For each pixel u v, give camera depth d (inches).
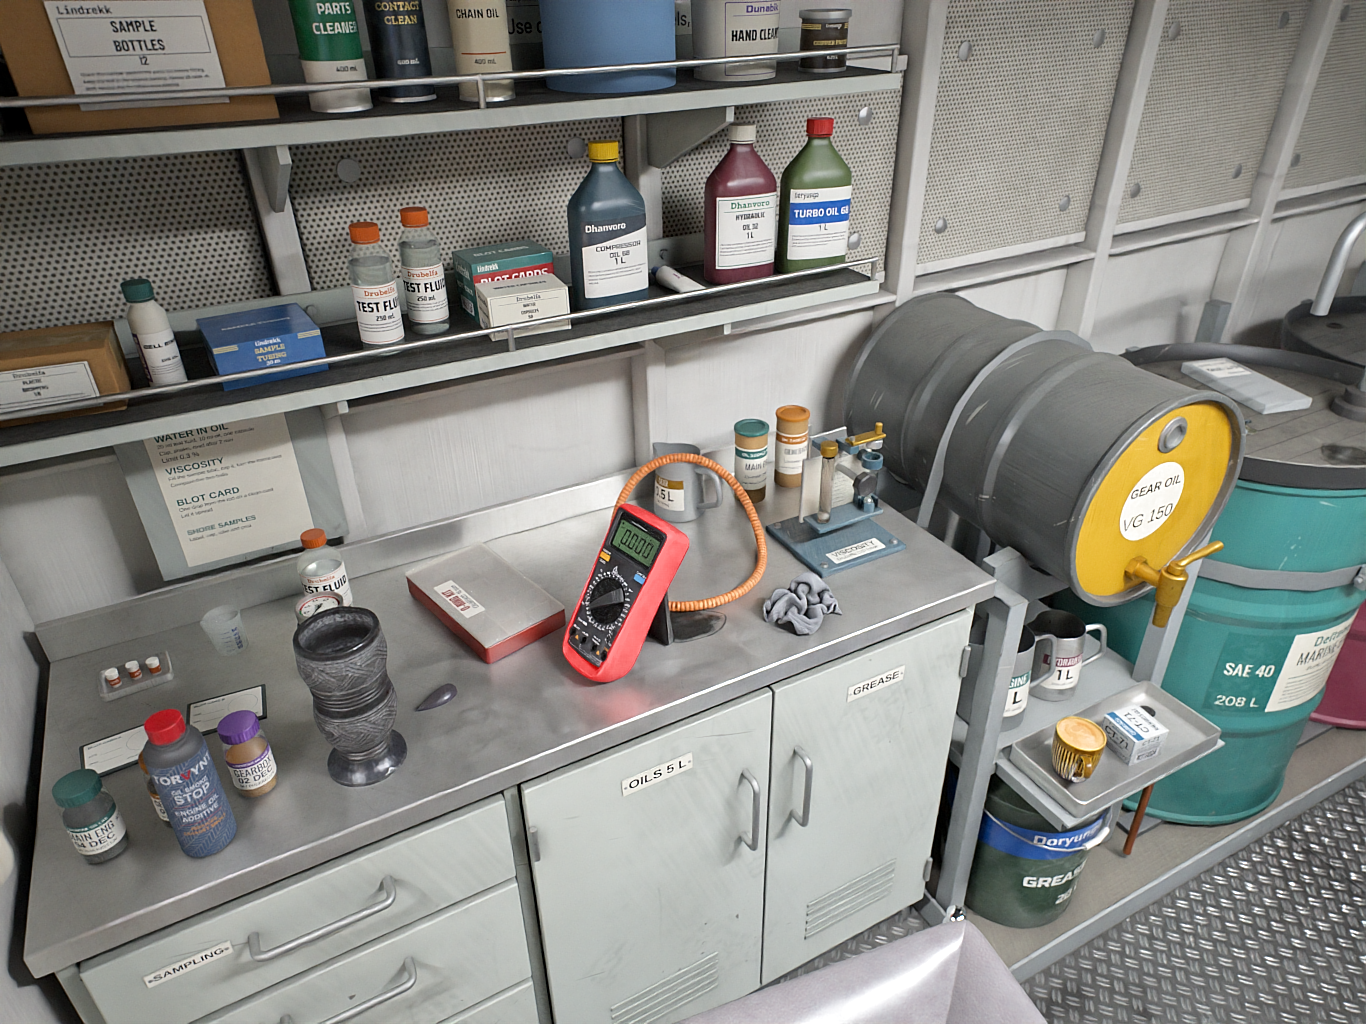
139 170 45.83
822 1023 40.99
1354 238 61.64
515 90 46.31
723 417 71.59
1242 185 87.06
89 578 54.53
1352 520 67.37
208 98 37.24
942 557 59.04
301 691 49.15
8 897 39.17
